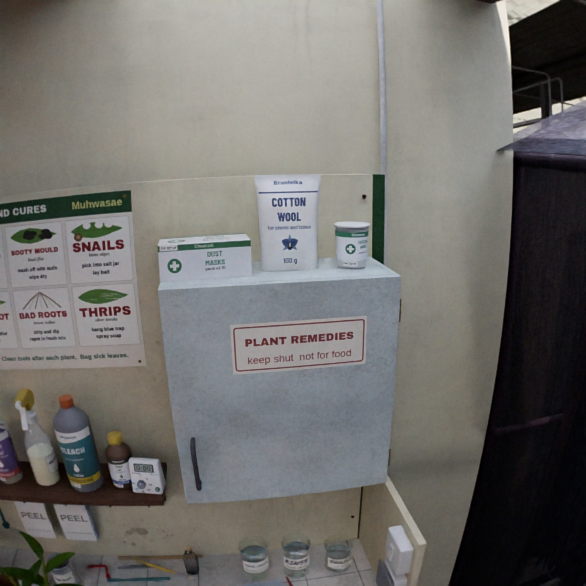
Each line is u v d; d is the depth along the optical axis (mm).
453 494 1432
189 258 904
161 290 854
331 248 1094
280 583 1117
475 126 1133
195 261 908
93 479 1008
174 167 1038
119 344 1061
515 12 1853
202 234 1036
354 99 1068
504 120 1142
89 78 947
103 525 1182
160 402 1116
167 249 890
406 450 1343
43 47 902
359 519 1320
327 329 928
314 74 1037
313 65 1031
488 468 1522
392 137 1106
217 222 1035
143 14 930
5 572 777
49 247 976
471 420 1360
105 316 1039
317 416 974
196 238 954
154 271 1037
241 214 1040
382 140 1058
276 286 889
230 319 890
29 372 1038
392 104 1085
